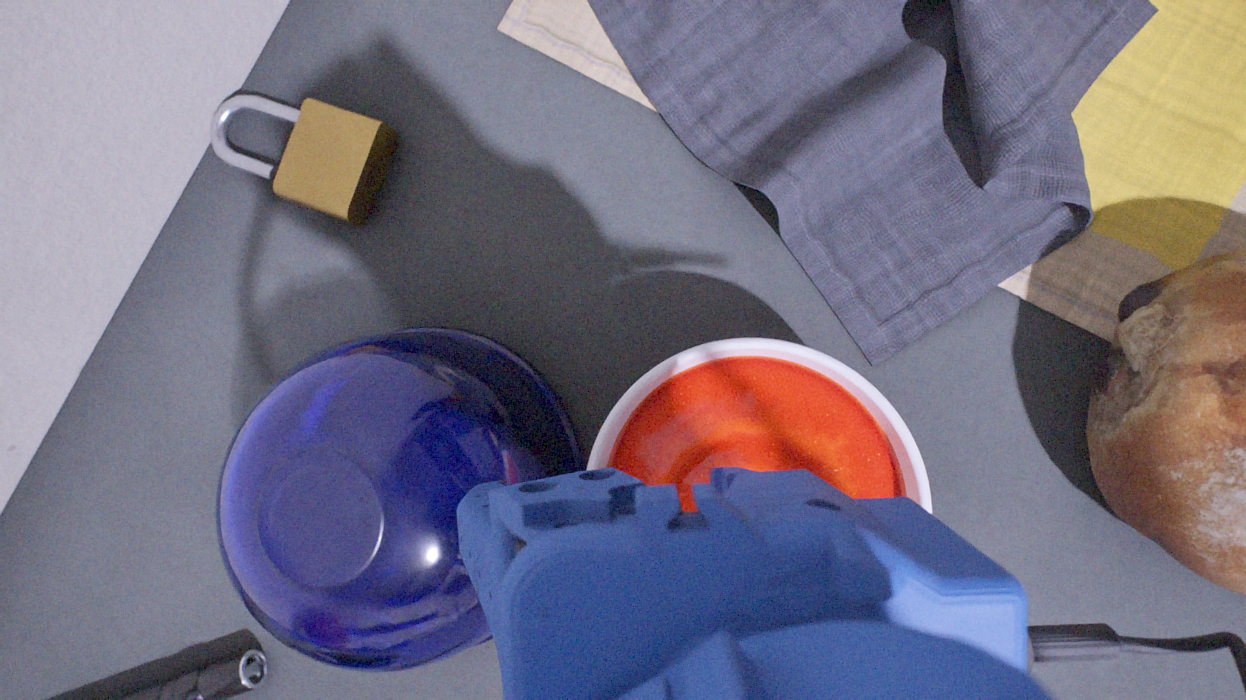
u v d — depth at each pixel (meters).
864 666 0.055
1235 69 0.220
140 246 0.279
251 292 0.271
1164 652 0.102
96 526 0.275
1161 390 0.184
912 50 0.228
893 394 0.231
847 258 0.235
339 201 0.251
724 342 0.199
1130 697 0.214
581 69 0.254
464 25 0.264
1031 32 0.211
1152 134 0.222
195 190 0.278
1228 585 0.187
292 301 0.268
